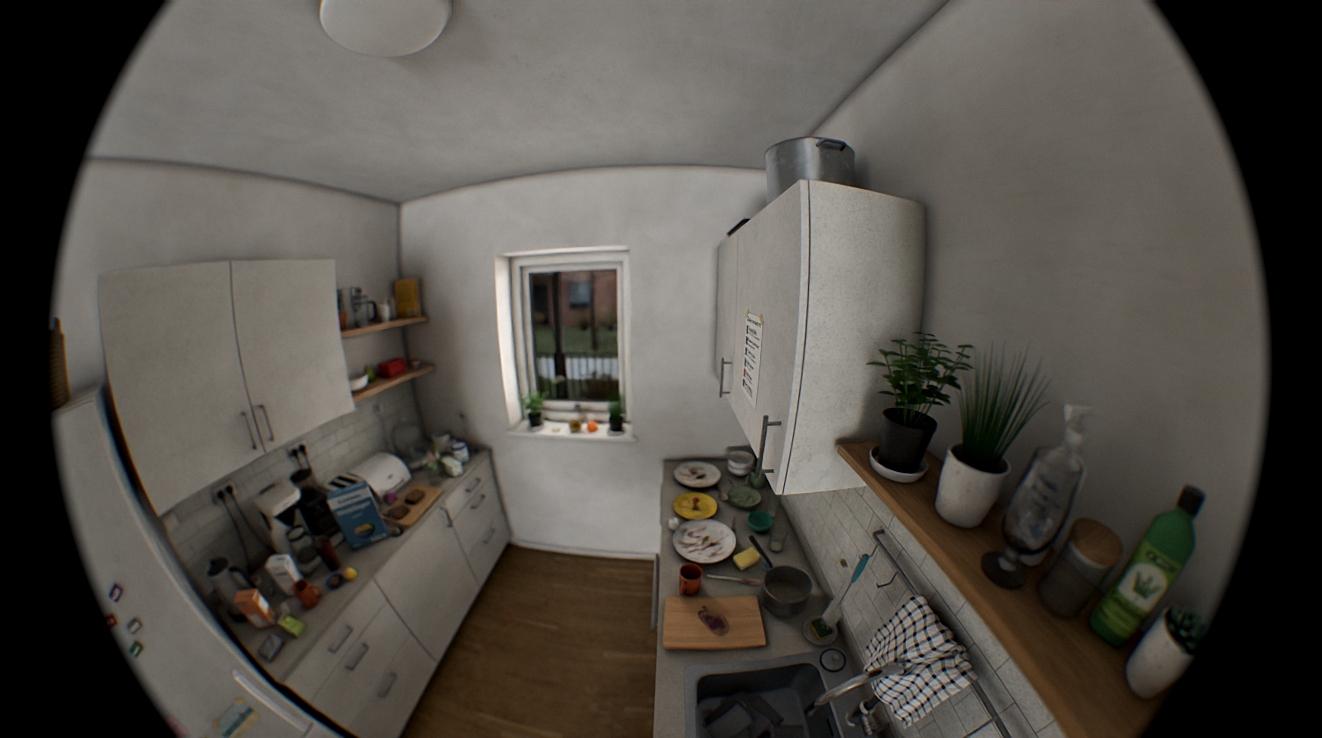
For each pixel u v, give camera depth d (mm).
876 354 599
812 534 1050
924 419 483
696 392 1783
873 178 692
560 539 2081
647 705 1014
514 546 2099
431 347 1770
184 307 261
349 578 703
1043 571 172
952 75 314
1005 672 167
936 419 524
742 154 1310
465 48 482
